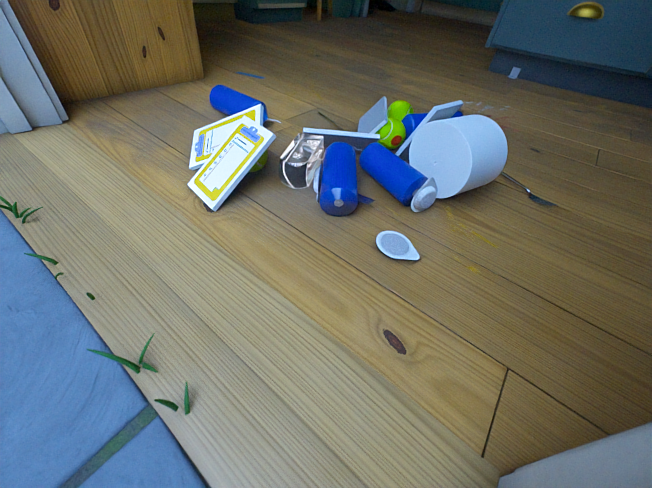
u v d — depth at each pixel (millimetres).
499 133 497
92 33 658
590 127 920
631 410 309
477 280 415
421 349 331
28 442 242
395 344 332
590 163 732
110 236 397
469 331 354
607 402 312
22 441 243
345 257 421
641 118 1025
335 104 853
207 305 337
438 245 459
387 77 1112
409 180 487
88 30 651
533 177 652
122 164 530
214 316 328
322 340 324
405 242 441
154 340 302
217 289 354
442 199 553
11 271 352
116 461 237
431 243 461
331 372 297
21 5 568
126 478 231
